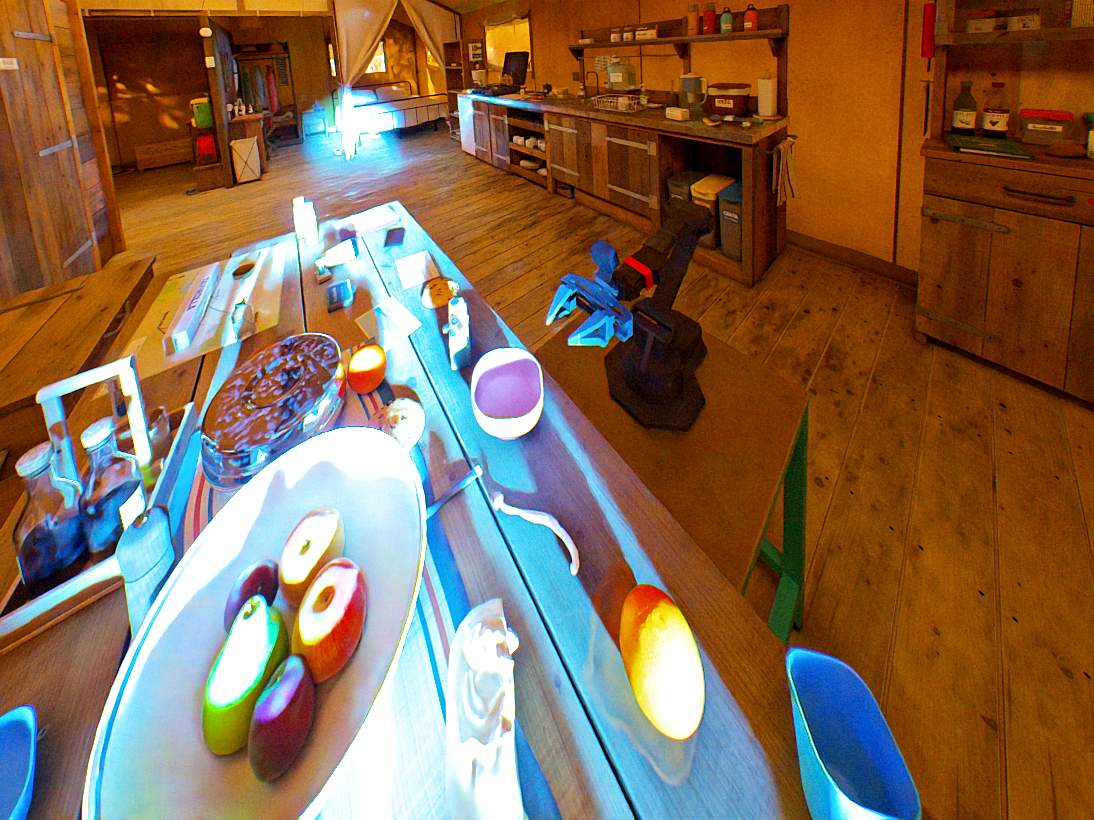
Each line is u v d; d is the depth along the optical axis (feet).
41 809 0.965
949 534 2.952
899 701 2.241
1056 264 3.768
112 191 8.592
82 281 5.028
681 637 1.045
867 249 6.173
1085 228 3.604
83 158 7.882
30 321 4.256
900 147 5.686
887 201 5.891
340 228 4.111
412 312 2.746
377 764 0.993
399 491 1.485
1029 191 3.856
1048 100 4.427
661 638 1.037
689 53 8.094
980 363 4.382
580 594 1.276
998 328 4.136
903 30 5.514
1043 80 4.440
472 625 1.133
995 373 4.253
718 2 7.765
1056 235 3.749
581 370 2.658
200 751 0.995
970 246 4.241
